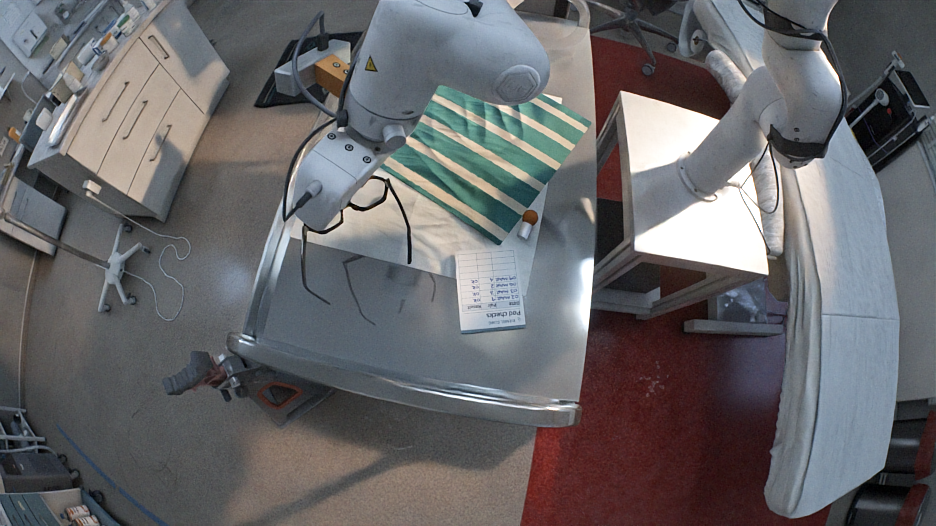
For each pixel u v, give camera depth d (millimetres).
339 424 1091
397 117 270
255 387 907
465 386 433
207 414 1086
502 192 508
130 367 1128
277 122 1478
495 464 1049
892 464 565
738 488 948
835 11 1091
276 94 1531
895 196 937
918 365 643
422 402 341
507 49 225
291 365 352
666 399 1088
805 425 437
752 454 987
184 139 1309
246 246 1290
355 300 467
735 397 1069
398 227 496
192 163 1441
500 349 446
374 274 478
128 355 1145
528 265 477
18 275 1066
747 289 1096
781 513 415
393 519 990
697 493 966
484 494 1017
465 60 226
